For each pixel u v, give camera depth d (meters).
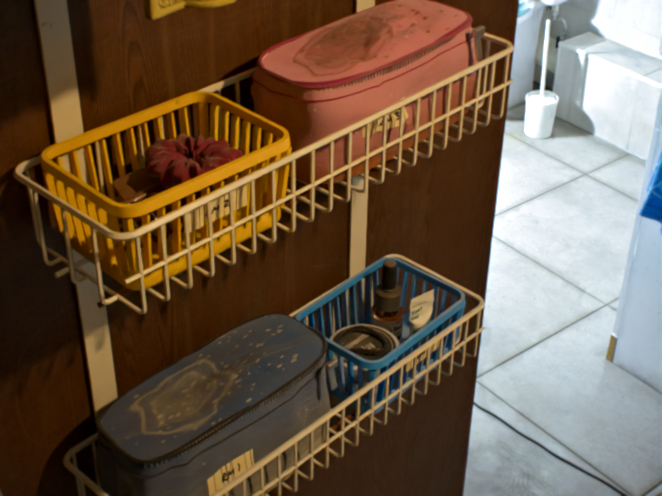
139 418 0.831
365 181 0.804
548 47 4.010
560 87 3.949
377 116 0.781
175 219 0.691
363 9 0.916
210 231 0.699
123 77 0.761
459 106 0.861
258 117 0.757
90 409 0.872
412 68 0.824
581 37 3.918
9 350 0.784
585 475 2.516
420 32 0.836
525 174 3.664
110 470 0.833
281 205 0.764
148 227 0.655
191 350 0.936
